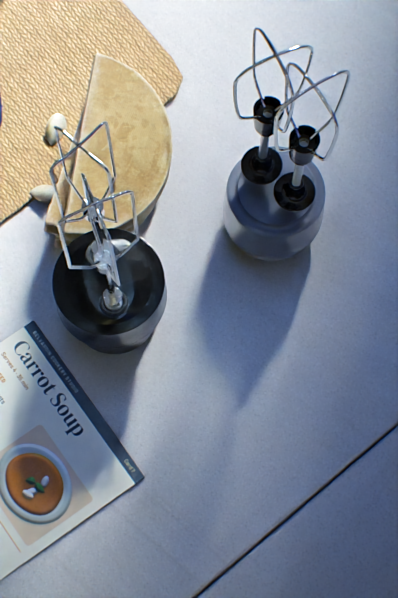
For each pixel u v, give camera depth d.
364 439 0.938
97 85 0.924
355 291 0.973
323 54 1.037
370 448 0.949
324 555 0.911
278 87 1.027
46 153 1.005
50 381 0.949
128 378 0.952
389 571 0.908
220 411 0.944
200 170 1.005
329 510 0.921
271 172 0.904
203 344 0.960
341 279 0.976
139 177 0.919
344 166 1.006
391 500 0.924
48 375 0.950
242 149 1.010
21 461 0.930
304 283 0.975
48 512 0.919
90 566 0.909
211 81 1.029
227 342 0.961
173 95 1.020
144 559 0.910
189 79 1.030
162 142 0.925
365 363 0.956
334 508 0.922
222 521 0.919
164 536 0.915
